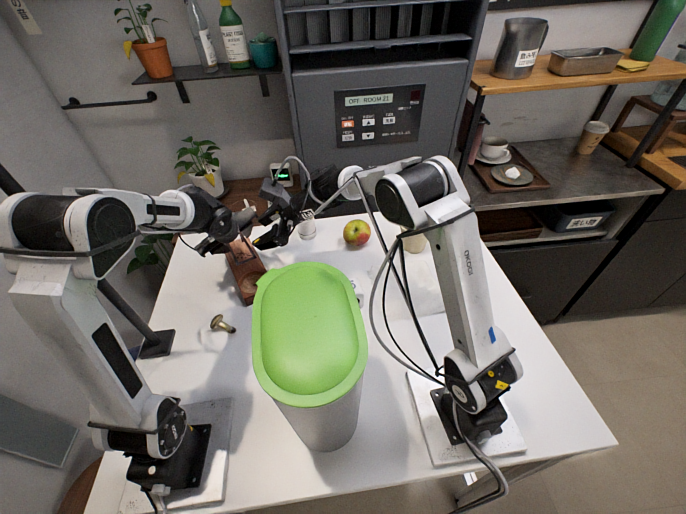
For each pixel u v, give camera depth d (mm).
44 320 285
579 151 1222
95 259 286
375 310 702
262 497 475
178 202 438
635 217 1193
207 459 500
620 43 1077
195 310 725
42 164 964
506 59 896
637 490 1183
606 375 1486
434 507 1176
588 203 1286
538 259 1250
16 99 900
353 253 831
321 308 396
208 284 779
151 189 1313
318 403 325
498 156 1164
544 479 1219
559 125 1274
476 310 392
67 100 1048
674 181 1045
